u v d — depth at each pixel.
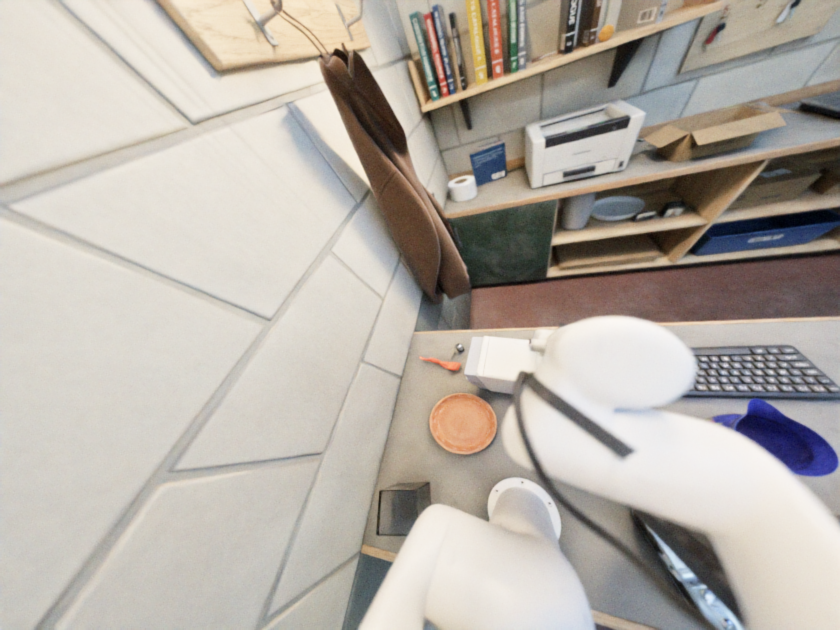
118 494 0.197
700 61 0.990
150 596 0.208
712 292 1.450
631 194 1.562
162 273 0.235
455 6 0.921
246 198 0.317
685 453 0.121
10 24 0.171
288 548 0.331
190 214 0.259
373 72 0.697
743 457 0.116
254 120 0.338
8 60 0.169
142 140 0.230
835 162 1.274
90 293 0.193
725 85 1.062
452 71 0.988
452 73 0.983
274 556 0.310
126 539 0.199
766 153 0.915
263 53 0.338
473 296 1.989
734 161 0.950
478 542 0.223
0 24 0.167
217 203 0.284
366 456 0.504
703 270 1.563
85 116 0.198
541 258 1.580
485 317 1.807
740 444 0.123
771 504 0.103
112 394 0.199
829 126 0.908
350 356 0.485
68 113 0.190
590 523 0.144
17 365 0.162
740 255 1.452
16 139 0.169
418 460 0.527
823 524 0.091
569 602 0.184
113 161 0.213
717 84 1.061
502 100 1.175
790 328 0.496
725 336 0.520
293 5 0.400
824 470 0.298
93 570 0.184
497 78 0.964
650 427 0.134
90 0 0.206
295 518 0.342
